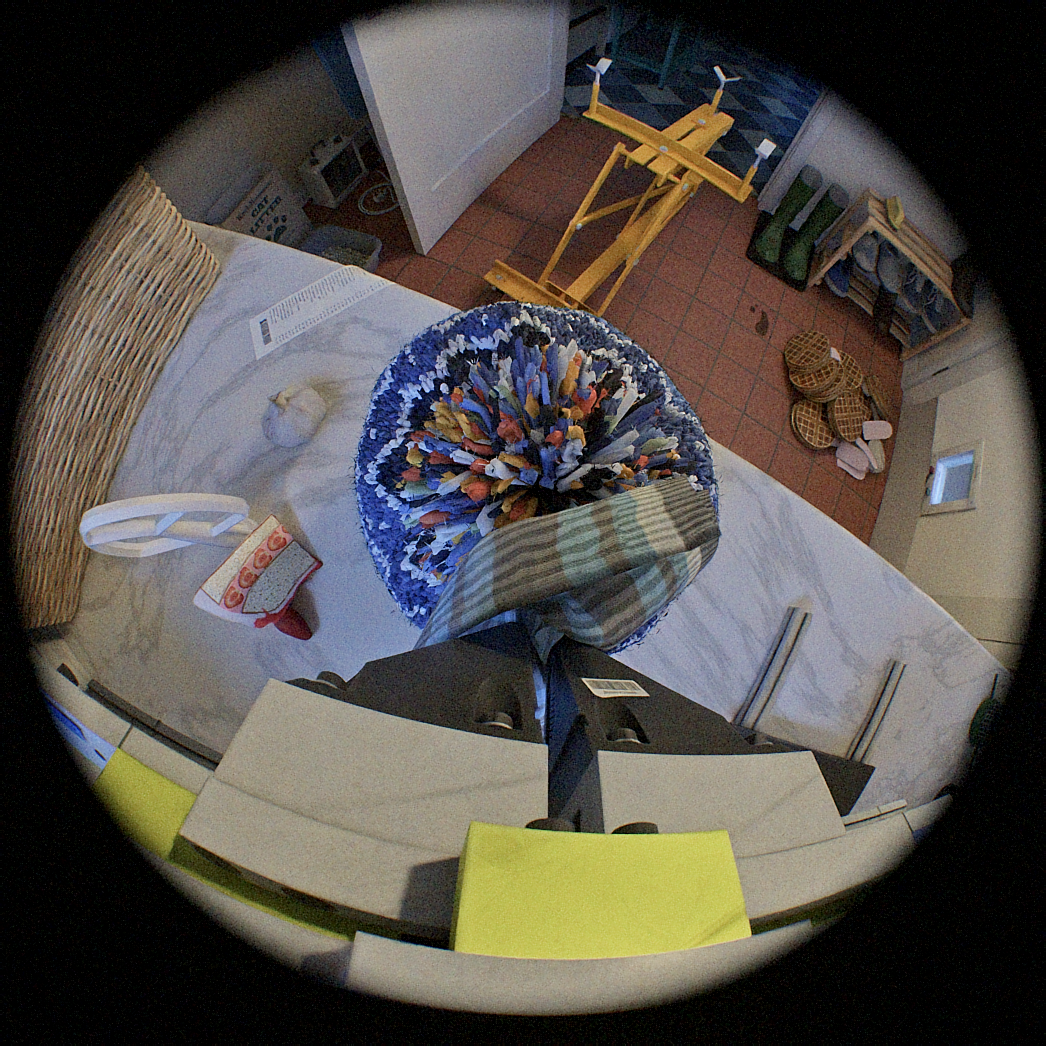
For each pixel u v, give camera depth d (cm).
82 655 36.0
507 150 132.8
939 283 91.0
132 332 32.0
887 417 124.6
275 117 96.6
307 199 141.2
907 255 91.8
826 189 111.3
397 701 6.6
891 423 132.8
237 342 39.8
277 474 38.3
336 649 36.7
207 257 36.8
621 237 129.6
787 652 35.0
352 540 37.7
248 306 40.2
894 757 35.0
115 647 36.3
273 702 5.4
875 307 128.2
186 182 84.9
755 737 7.1
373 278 40.3
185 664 36.3
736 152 146.0
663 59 133.6
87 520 17.8
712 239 139.6
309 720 5.3
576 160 143.4
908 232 93.0
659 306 136.1
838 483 130.4
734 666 36.6
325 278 40.3
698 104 150.1
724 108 150.4
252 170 103.2
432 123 92.1
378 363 39.3
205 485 38.2
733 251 139.1
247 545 33.1
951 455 95.1
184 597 37.1
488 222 139.6
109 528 21.6
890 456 131.5
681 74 153.7
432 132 95.3
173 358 39.7
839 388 118.6
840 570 37.4
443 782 5.1
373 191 142.0
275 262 40.8
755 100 152.7
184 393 39.3
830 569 37.4
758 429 132.0
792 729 35.8
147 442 38.7
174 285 34.5
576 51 131.3
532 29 85.1
